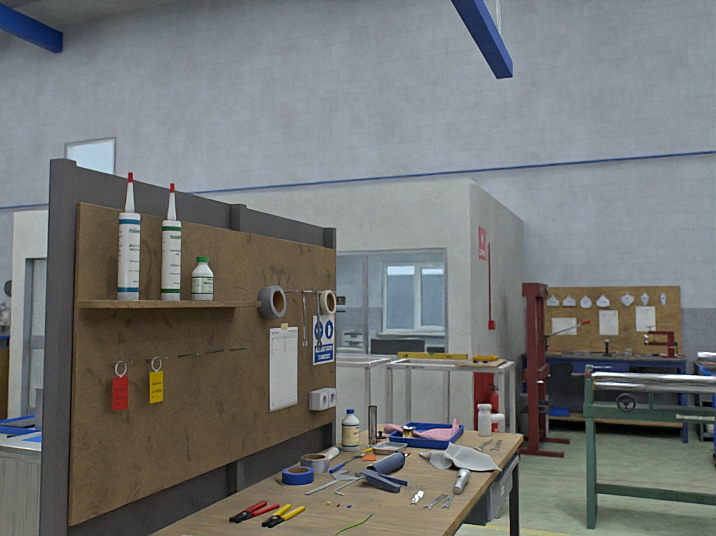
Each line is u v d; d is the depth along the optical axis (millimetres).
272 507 1905
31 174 11919
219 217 2141
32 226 7574
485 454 2414
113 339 1614
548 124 8449
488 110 8760
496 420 3009
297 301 2517
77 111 11578
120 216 1590
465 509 1944
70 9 11185
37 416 3692
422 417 5673
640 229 7959
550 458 6294
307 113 9809
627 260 7995
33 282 7666
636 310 7878
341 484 2180
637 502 4902
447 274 5681
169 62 10858
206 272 1856
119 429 1625
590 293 8090
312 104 9785
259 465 2335
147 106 10983
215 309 2015
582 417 7494
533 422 6426
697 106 7797
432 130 9044
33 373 7598
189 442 1881
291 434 2447
